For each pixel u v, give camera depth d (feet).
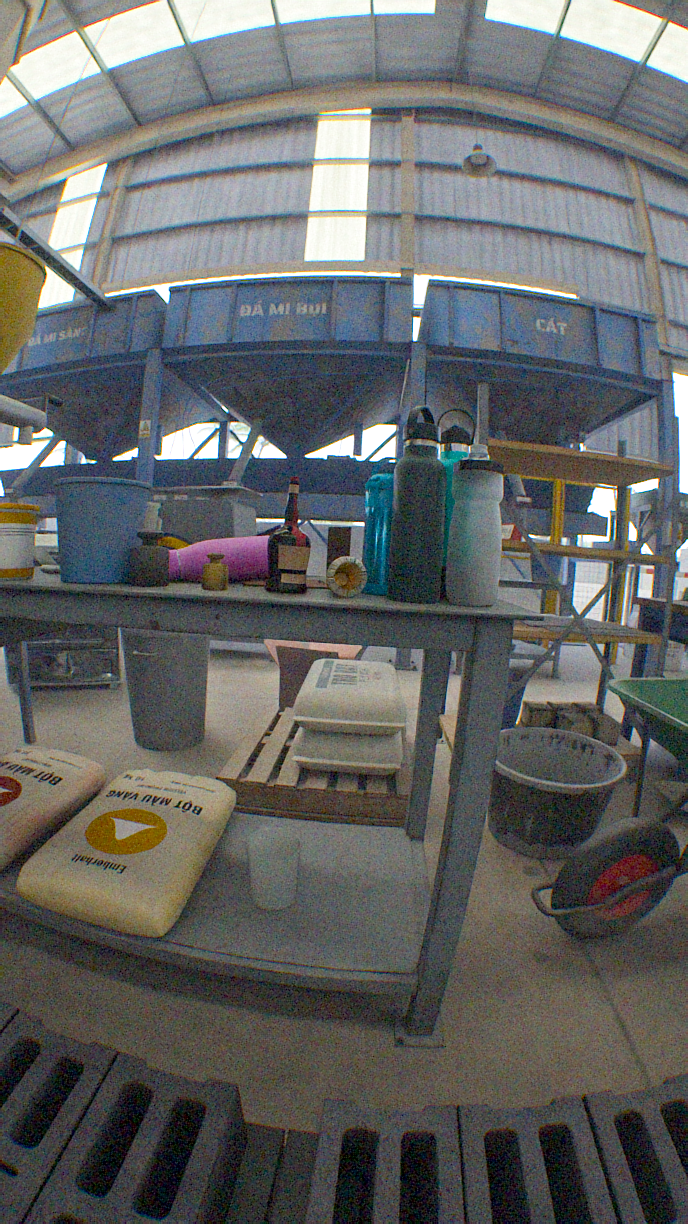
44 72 11.501
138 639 6.034
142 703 6.220
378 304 11.238
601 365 10.872
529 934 3.100
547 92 14.864
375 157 18.030
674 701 3.627
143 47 11.905
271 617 1.956
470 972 2.753
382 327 11.319
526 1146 0.873
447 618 1.901
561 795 3.909
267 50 13.578
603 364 10.921
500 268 18.483
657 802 5.054
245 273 19.295
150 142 17.416
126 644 6.186
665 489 11.158
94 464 14.470
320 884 3.042
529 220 17.932
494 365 11.350
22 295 2.072
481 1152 0.879
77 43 10.487
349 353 11.705
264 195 18.835
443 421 15.728
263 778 5.005
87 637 8.580
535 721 6.639
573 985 2.496
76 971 2.413
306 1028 2.268
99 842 2.723
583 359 10.960
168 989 2.448
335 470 14.055
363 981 2.176
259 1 10.427
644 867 2.867
